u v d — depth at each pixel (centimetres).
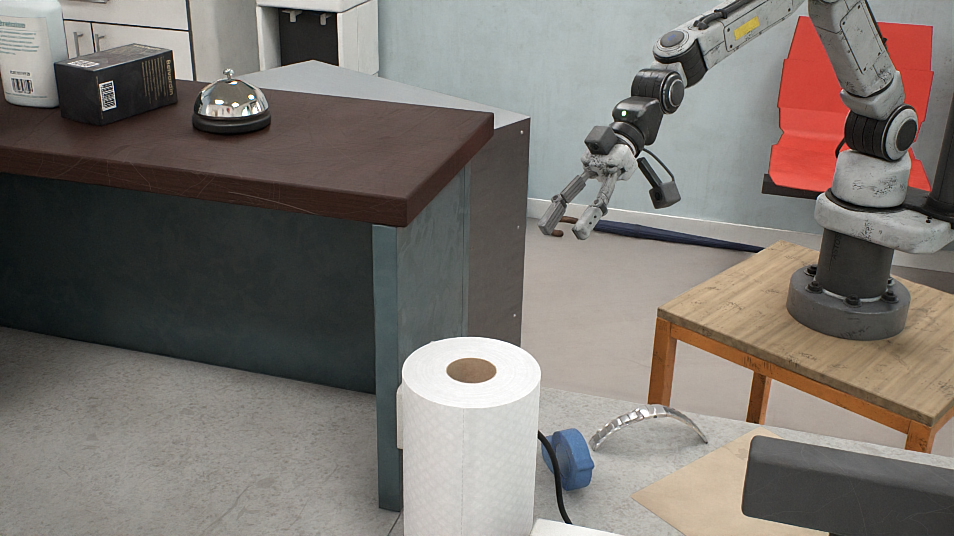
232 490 112.4
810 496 78.0
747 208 358.9
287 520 108.0
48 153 103.9
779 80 338.6
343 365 130.8
